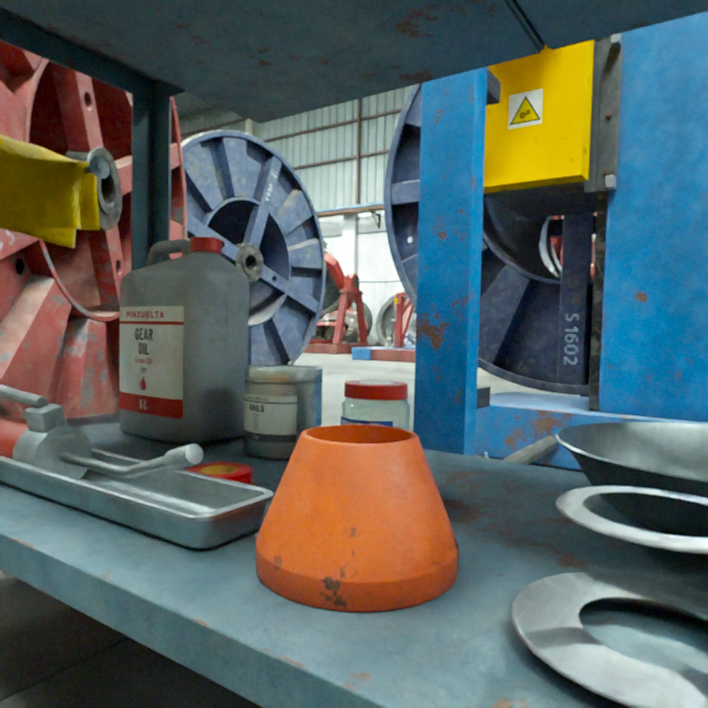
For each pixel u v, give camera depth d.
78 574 0.374
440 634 0.300
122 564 0.380
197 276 0.753
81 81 1.606
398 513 0.337
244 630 0.300
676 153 1.450
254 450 0.701
